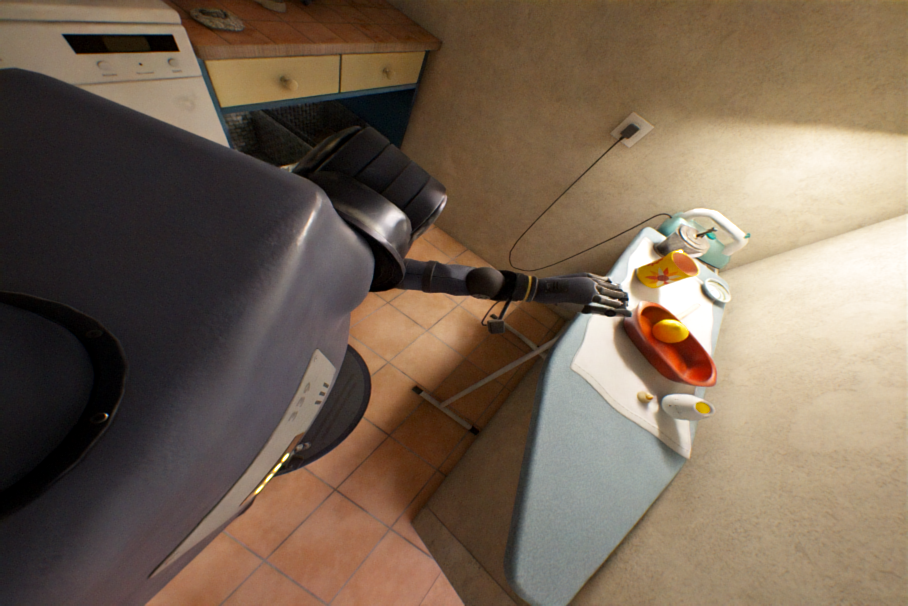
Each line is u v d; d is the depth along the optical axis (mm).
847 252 755
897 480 375
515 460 939
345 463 1047
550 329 1686
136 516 75
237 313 99
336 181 185
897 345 503
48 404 64
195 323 93
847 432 449
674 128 846
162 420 80
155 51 532
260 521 902
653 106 835
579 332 603
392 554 975
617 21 749
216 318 96
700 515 483
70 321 82
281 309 112
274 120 1195
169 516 90
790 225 870
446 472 1147
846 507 384
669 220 944
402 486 1075
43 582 63
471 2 877
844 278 693
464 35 950
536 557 384
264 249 113
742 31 660
